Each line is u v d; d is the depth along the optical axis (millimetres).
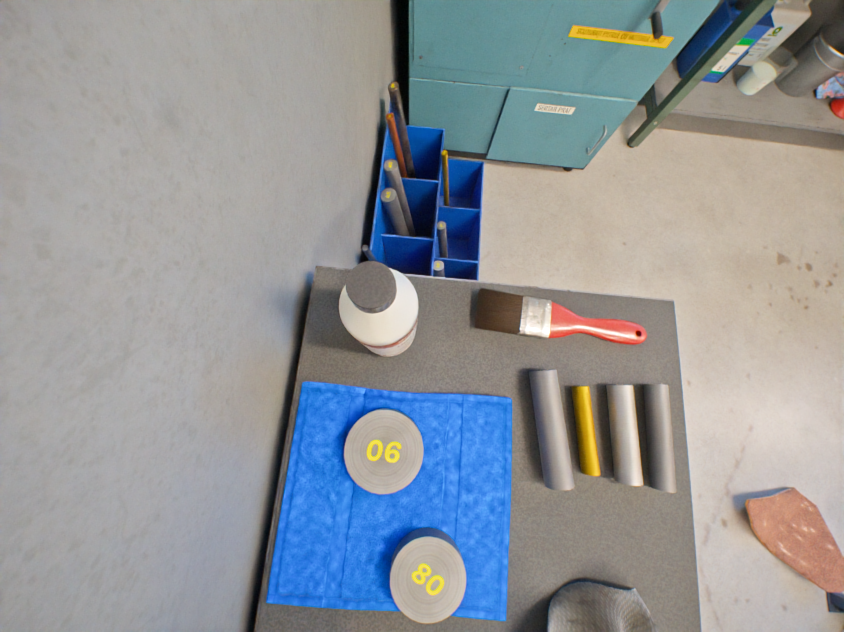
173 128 192
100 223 154
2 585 125
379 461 346
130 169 167
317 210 469
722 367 1311
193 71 203
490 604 333
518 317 394
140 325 183
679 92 1242
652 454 362
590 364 399
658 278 1395
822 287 1407
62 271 139
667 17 838
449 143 1372
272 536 346
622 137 1563
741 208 1490
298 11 342
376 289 215
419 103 1187
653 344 407
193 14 198
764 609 1111
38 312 131
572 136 1251
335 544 343
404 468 345
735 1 1193
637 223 1455
